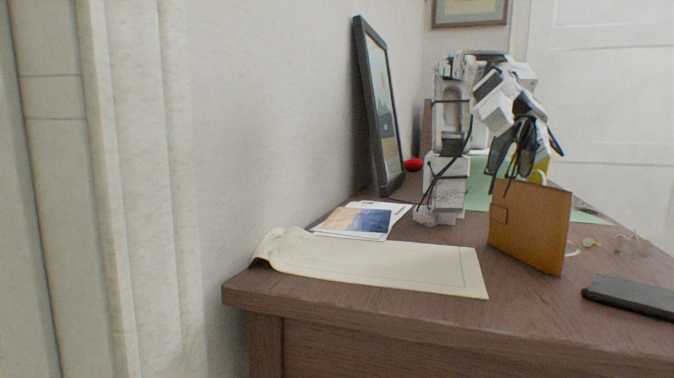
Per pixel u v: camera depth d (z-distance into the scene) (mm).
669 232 1989
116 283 259
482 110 321
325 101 660
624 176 2014
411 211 692
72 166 243
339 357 379
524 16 2007
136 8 253
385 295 355
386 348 361
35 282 263
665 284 385
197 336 335
